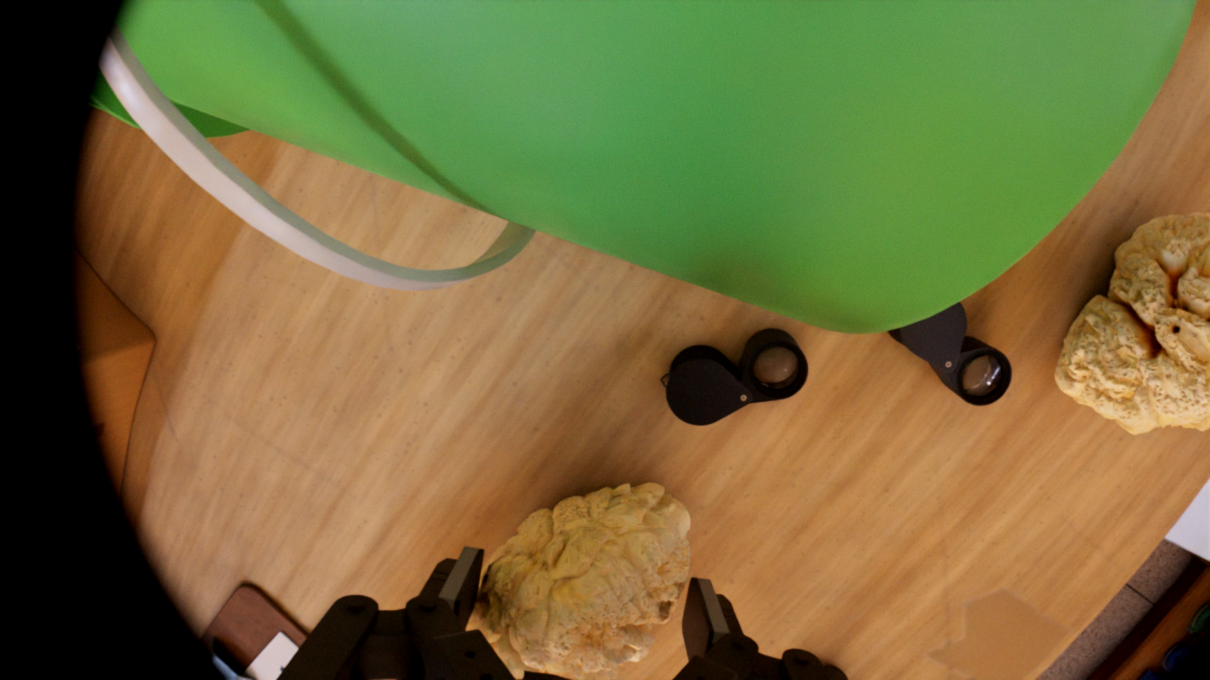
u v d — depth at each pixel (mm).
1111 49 67
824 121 71
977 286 91
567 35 65
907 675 242
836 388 225
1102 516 233
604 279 220
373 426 227
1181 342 165
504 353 223
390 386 225
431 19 65
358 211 216
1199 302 162
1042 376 225
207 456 229
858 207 80
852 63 66
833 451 228
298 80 75
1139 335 177
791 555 233
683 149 76
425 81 72
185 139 58
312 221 217
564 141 77
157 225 216
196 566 236
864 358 224
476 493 230
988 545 234
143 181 214
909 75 67
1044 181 76
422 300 220
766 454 228
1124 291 188
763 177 78
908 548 233
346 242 218
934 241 84
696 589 187
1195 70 210
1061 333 223
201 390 225
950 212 80
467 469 229
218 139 212
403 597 236
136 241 217
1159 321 172
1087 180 76
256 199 67
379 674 130
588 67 68
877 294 97
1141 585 1179
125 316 215
